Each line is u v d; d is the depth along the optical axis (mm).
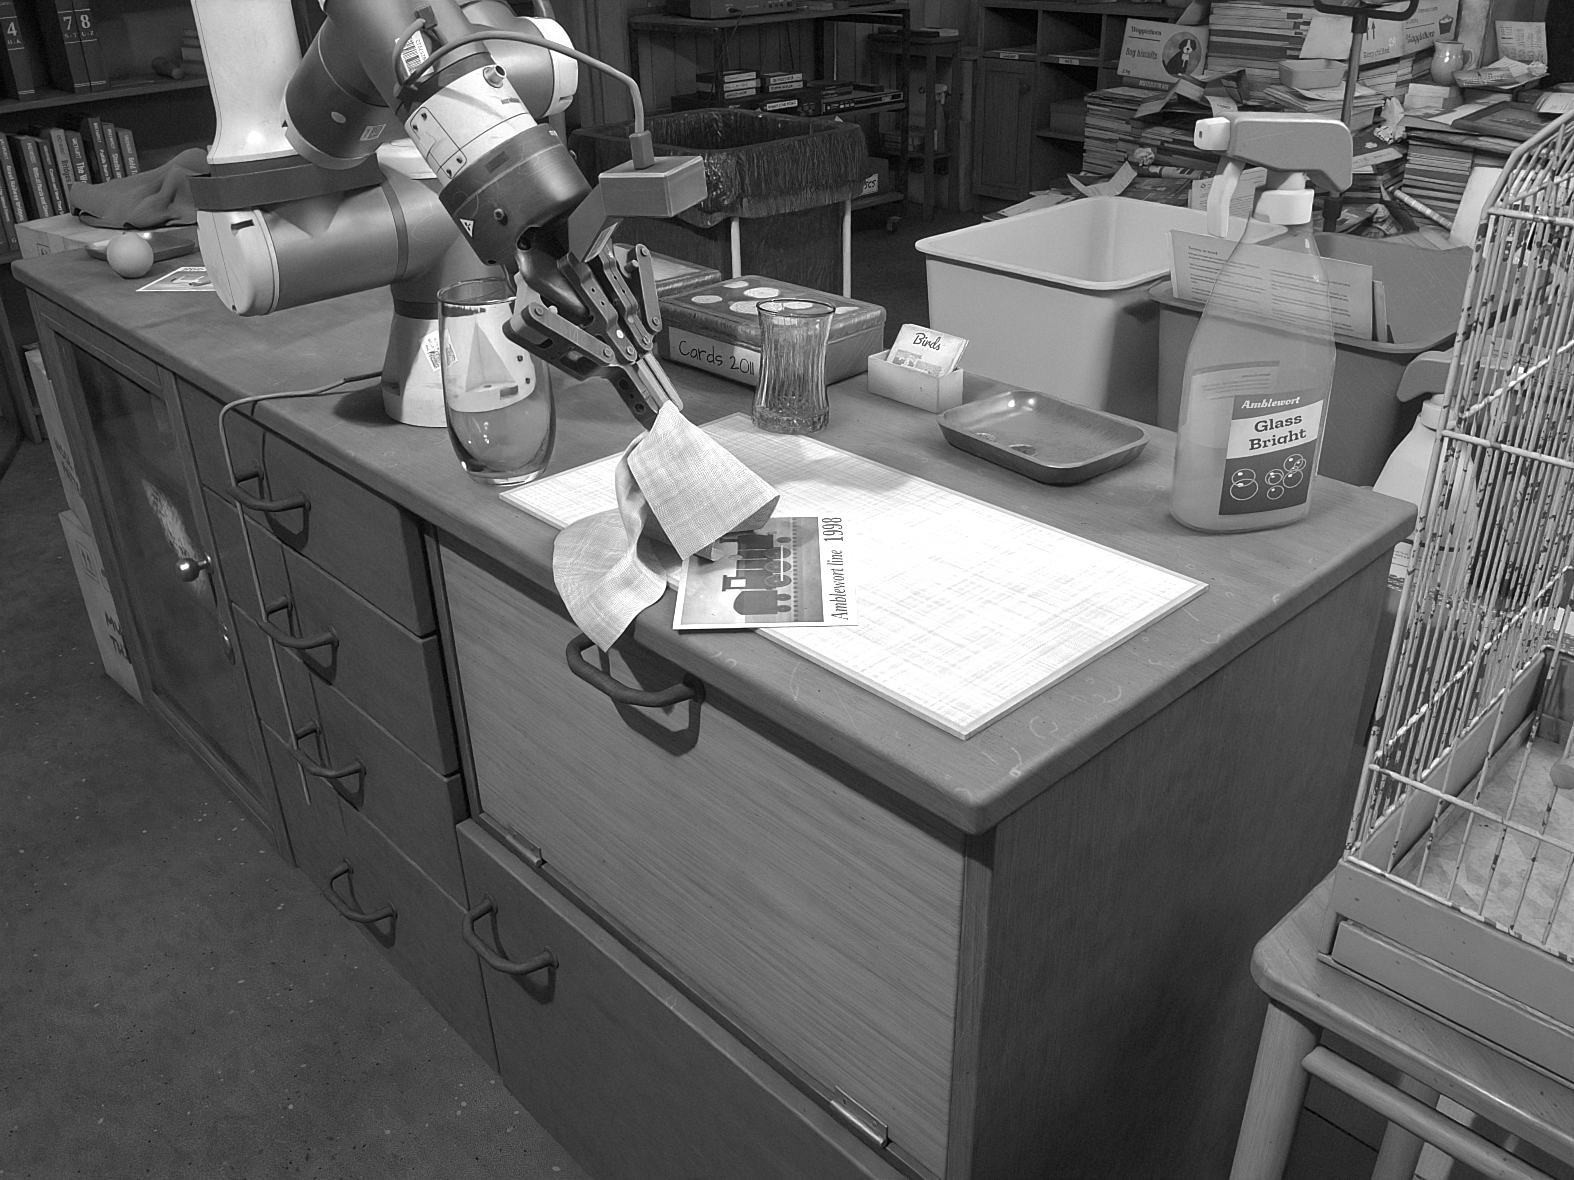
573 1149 1187
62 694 2184
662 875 920
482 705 1049
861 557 808
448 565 1007
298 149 805
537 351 728
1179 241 1326
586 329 749
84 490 1719
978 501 877
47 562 2633
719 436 991
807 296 1145
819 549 818
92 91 3077
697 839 866
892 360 1073
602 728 912
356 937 1656
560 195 718
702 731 815
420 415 1031
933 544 822
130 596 1776
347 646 1171
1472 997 582
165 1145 1376
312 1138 1383
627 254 795
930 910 706
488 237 722
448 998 1304
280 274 902
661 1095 998
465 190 713
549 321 713
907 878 711
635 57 4352
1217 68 3979
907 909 721
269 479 1176
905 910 723
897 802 695
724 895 865
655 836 908
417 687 1080
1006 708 658
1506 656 711
